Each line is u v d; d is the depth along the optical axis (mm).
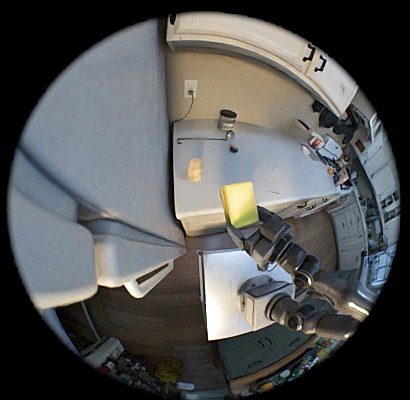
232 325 355
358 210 724
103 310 660
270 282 417
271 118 587
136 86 85
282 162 518
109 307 715
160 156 319
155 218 222
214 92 424
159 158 304
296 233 1338
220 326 352
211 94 436
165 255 250
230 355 308
